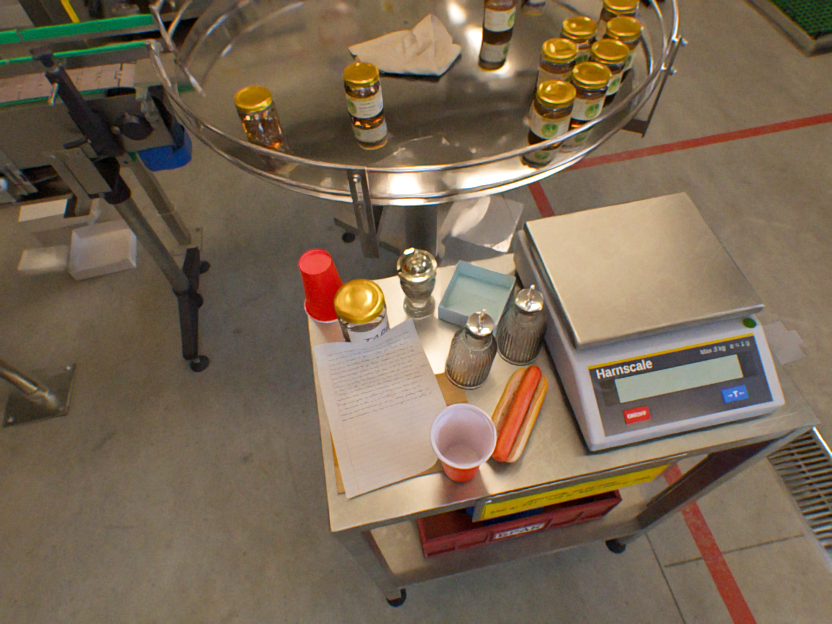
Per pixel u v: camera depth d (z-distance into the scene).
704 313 0.621
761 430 0.650
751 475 1.448
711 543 1.359
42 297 1.877
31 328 1.806
